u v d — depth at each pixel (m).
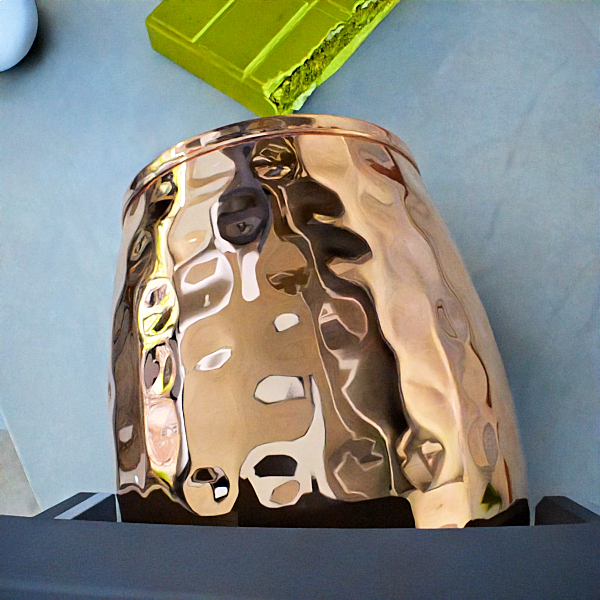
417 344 0.111
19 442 0.202
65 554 0.058
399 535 0.064
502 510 0.111
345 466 0.101
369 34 0.222
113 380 0.127
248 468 0.102
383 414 0.104
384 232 0.119
